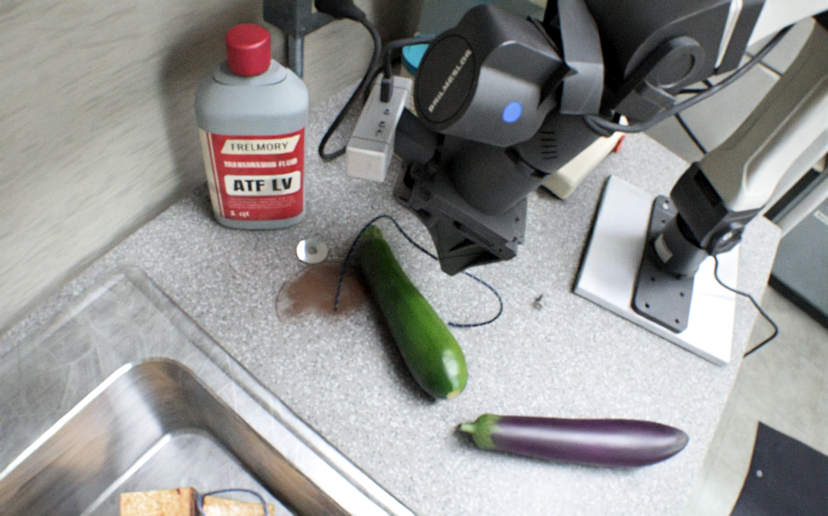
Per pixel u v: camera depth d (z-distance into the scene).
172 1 0.429
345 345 0.518
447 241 0.433
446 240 0.433
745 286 0.638
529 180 0.341
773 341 1.733
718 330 0.575
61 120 0.411
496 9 0.261
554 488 0.469
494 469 0.472
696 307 0.588
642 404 0.527
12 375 0.446
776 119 0.402
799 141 0.406
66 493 0.493
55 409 0.437
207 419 0.573
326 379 0.497
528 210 0.647
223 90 0.422
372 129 0.342
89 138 0.448
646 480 0.482
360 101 0.710
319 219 0.595
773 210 1.715
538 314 0.569
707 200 0.487
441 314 0.552
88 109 0.428
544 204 0.657
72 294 0.502
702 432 0.518
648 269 0.594
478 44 0.254
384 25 0.735
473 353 0.533
